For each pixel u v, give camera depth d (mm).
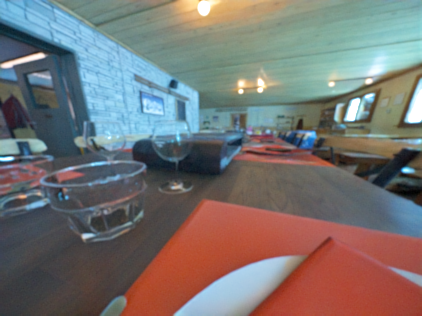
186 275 104
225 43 2038
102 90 1893
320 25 1679
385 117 3460
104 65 1888
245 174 337
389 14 1515
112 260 116
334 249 101
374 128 3752
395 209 191
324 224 161
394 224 161
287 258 99
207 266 111
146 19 1594
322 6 1419
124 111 2234
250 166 409
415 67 2811
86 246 130
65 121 1831
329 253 99
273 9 1456
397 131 3129
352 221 166
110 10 1475
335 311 71
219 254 122
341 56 2394
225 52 2278
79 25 1592
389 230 152
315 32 1801
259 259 117
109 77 1981
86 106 1723
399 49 2179
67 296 91
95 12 1500
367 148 502
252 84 3914
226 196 227
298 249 127
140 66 2430
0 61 2898
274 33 1821
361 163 1983
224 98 5727
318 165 421
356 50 2179
